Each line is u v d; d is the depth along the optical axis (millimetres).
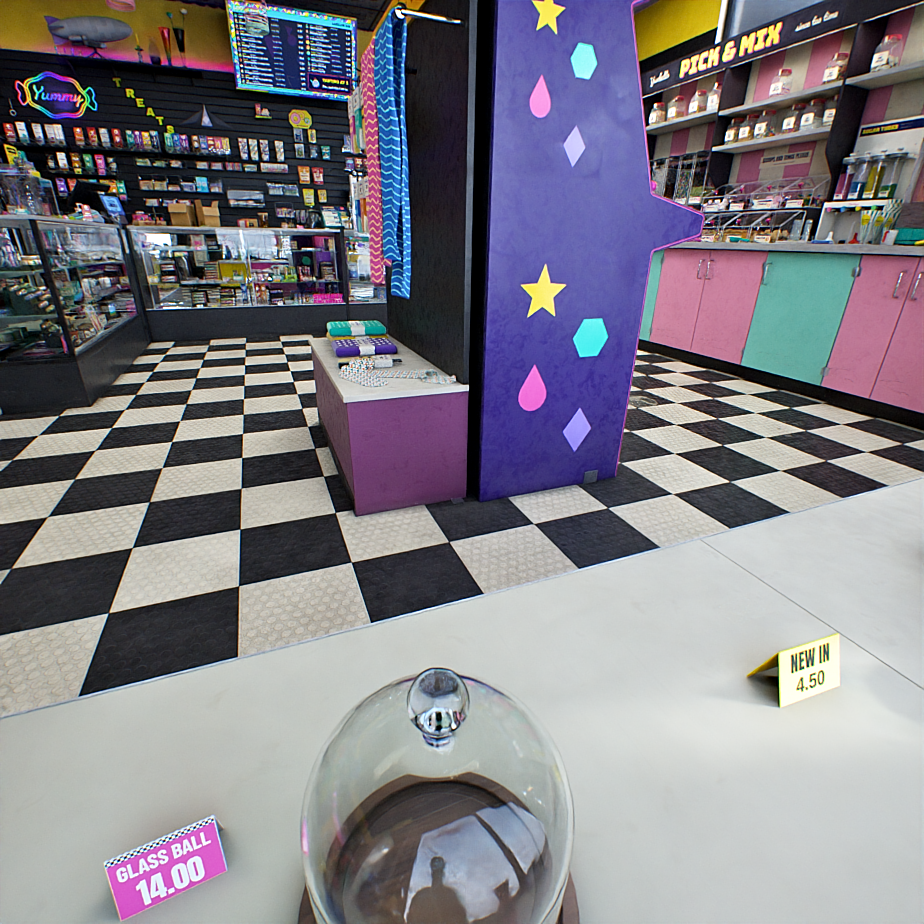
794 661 390
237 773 332
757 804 319
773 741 361
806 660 394
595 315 1590
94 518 1565
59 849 285
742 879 280
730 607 499
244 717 372
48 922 253
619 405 1784
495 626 469
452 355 1615
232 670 413
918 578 547
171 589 1256
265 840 295
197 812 308
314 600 1231
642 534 1545
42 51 4424
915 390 2473
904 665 430
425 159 1587
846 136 2955
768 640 457
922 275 2373
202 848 273
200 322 4339
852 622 480
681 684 409
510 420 1627
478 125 1320
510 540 1500
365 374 1648
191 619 1158
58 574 1299
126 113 4818
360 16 4998
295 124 5393
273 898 268
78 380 2538
